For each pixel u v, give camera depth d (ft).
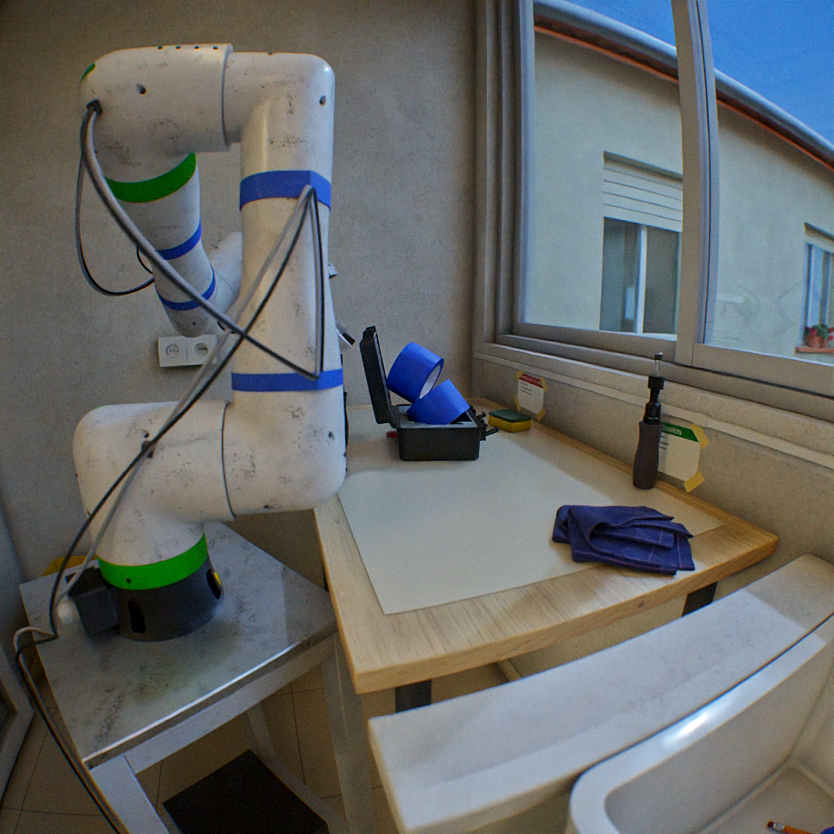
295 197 1.405
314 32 3.755
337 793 3.096
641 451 2.361
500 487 2.448
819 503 1.588
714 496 2.162
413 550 1.800
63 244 3.447
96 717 1.026
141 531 1.359
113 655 1.298
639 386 2.681
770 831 0.995
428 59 4.188
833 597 1.289
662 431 2.512
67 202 3.371
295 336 1.448
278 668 1.447
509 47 4.034
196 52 1.195
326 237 1.558
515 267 4.543
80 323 3.666
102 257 3.616
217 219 3.919
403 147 4.339
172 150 1.390
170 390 4.105
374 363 2.665
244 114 1.342
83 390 3.797
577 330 3.669
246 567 1.962
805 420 1.665
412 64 4.151
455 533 1.945
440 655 1.225
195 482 1.378
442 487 2.443
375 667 1.166
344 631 1.312
